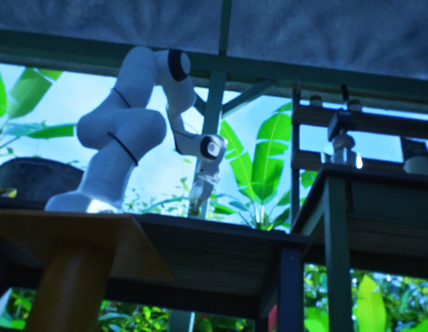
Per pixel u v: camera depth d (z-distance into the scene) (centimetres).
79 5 233.0
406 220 113.9
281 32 234.5
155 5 231.5
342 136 153.3
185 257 124.3
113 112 106.8
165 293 150.5
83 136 107.5
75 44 233.9
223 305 149.2
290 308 98.7
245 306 149.4
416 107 248.7
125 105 113.4
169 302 148.8
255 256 116.9
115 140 100.6
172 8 231.5
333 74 231.0
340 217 112.8
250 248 112.5
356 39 229.7
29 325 77.2
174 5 229.1
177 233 109.9
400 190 119.2
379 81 229.7
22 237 88.7
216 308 148.5
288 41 236.4
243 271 128.5
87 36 253.3
